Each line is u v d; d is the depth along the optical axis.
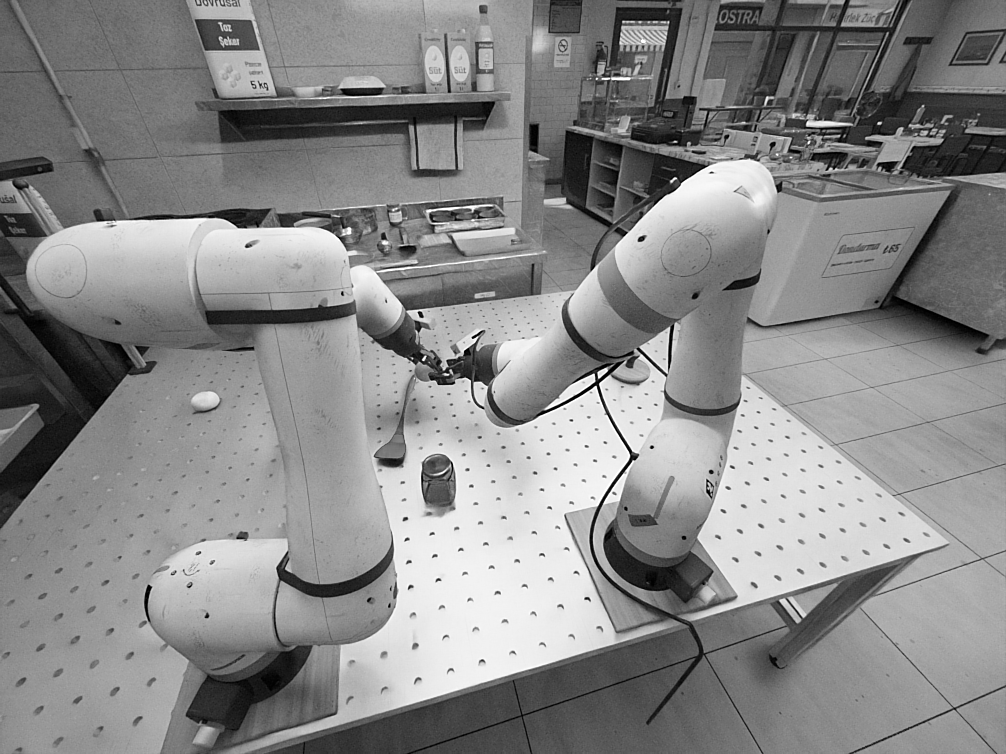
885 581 0.899
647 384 1.218
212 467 0.983
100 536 0.837
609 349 0.538
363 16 1.633
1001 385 2.295
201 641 0.483
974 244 2.465
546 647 0.662
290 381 0.398
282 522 0.857
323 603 0.473
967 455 1.883
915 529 0.820
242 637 0.481
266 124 1.757
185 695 0.607
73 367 1.494
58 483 0.950
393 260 1.640
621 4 5.514
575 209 5.443
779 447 1.005
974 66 6.463
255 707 0.594
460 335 1.466
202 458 1.007
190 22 1.523
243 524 0.855
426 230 1.955
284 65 1.661
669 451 0.651
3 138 1.577
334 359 0.409
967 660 1.230
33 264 0.358
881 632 1.296
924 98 7.116
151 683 0.637
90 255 0.356
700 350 0.653
